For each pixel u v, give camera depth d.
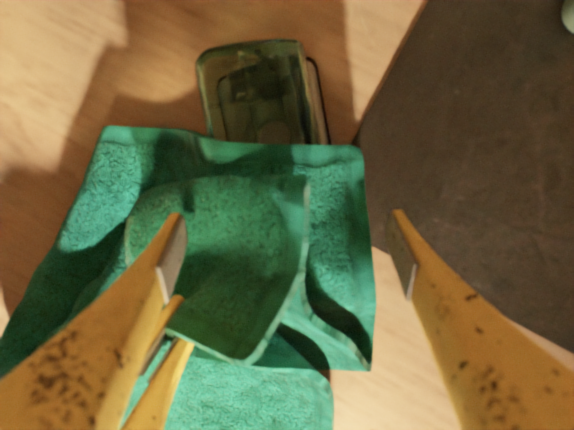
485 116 0.171
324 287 0.145
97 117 0.196
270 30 0.180
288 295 0.117
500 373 0.068
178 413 0.206
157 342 0.126
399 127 0.176
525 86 0.167
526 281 0.178
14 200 0.208
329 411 0.183
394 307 0.189
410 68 0.172
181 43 0.186
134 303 0.087
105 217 0.185
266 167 0.139
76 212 0.183
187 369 0.194
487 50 0.167
